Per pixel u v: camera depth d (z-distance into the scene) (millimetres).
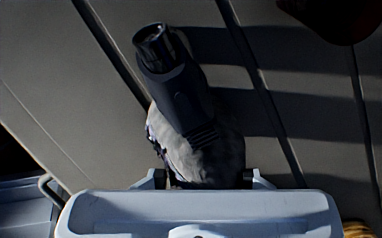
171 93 191
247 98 390
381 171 559
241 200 238
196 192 243
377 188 589
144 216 215
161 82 184
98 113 338
